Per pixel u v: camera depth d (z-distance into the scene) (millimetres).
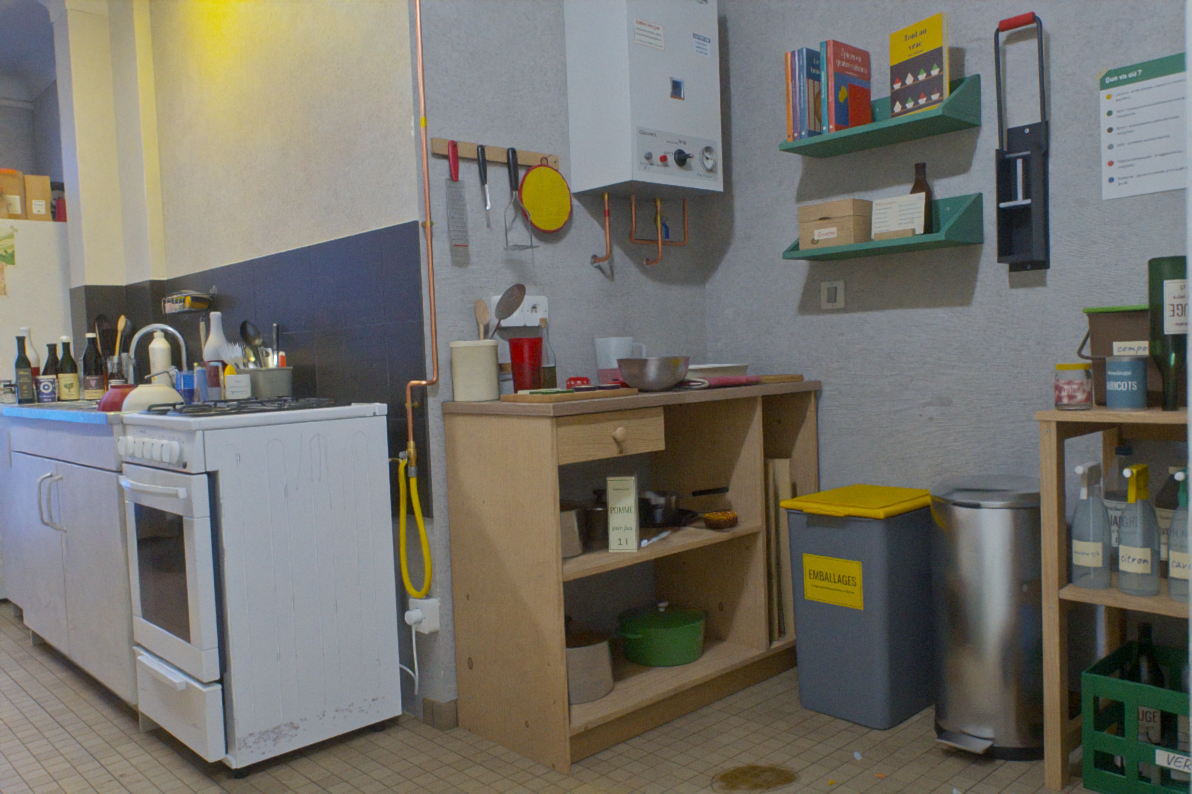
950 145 2503
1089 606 2324
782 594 2841
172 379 3339
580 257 2767
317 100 2734
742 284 3033
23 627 3627
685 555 2876
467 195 2493
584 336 2781
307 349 2862
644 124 2584
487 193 2480
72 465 2776
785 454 2902
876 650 2329
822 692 2456
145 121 3650
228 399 2525
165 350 3566
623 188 2691
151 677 2412
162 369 3561
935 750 2220
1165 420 1802
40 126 4895
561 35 2707
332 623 2351
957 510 2182
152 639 2386
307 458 2300
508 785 2129
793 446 2878
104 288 3826
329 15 2652
